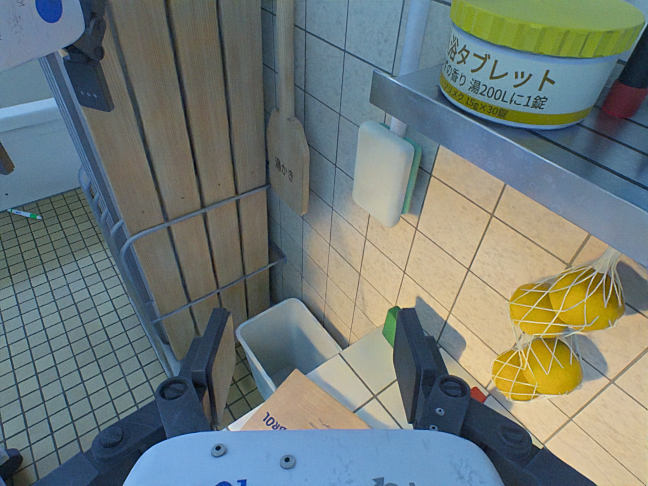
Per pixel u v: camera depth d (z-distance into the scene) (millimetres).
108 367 1181
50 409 1089
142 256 831
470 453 111
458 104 301
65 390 1128
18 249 1494
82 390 1129
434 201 570
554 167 235
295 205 823
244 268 1079
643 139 284
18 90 2521
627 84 294
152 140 686
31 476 975
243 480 101
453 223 557
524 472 122
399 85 306
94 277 1416
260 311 1249
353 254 808
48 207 1665
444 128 288
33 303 1327
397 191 534
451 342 662
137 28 569
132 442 127
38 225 1588
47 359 1190
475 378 649
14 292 1357
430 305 670
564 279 393
